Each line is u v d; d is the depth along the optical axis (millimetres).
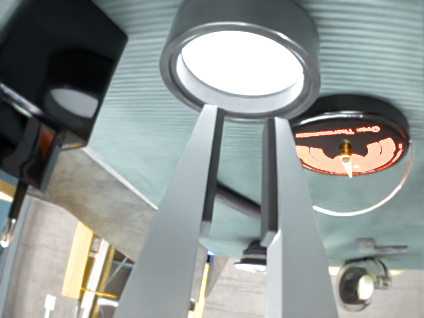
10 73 76
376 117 120
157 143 198
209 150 70
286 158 72
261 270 392
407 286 1742
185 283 50
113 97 158
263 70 109
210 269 610
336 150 149
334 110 124
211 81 120
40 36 83
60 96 90
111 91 153
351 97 123
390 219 255
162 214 58
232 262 2079
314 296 51
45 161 91
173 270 51
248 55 103
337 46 103
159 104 157
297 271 54
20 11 78
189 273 51
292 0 89
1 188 586
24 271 2366
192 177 65
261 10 81
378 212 244
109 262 3475
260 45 98
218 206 296
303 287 52
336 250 397
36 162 88
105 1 100
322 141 144
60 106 90
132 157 225
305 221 62
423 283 1718
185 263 52
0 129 78
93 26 101
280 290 52
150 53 124
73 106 94
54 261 2348
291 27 83
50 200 683
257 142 175
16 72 77
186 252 54
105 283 3423
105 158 236
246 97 123
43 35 84
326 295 52
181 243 55
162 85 142
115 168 252
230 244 458
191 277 51
